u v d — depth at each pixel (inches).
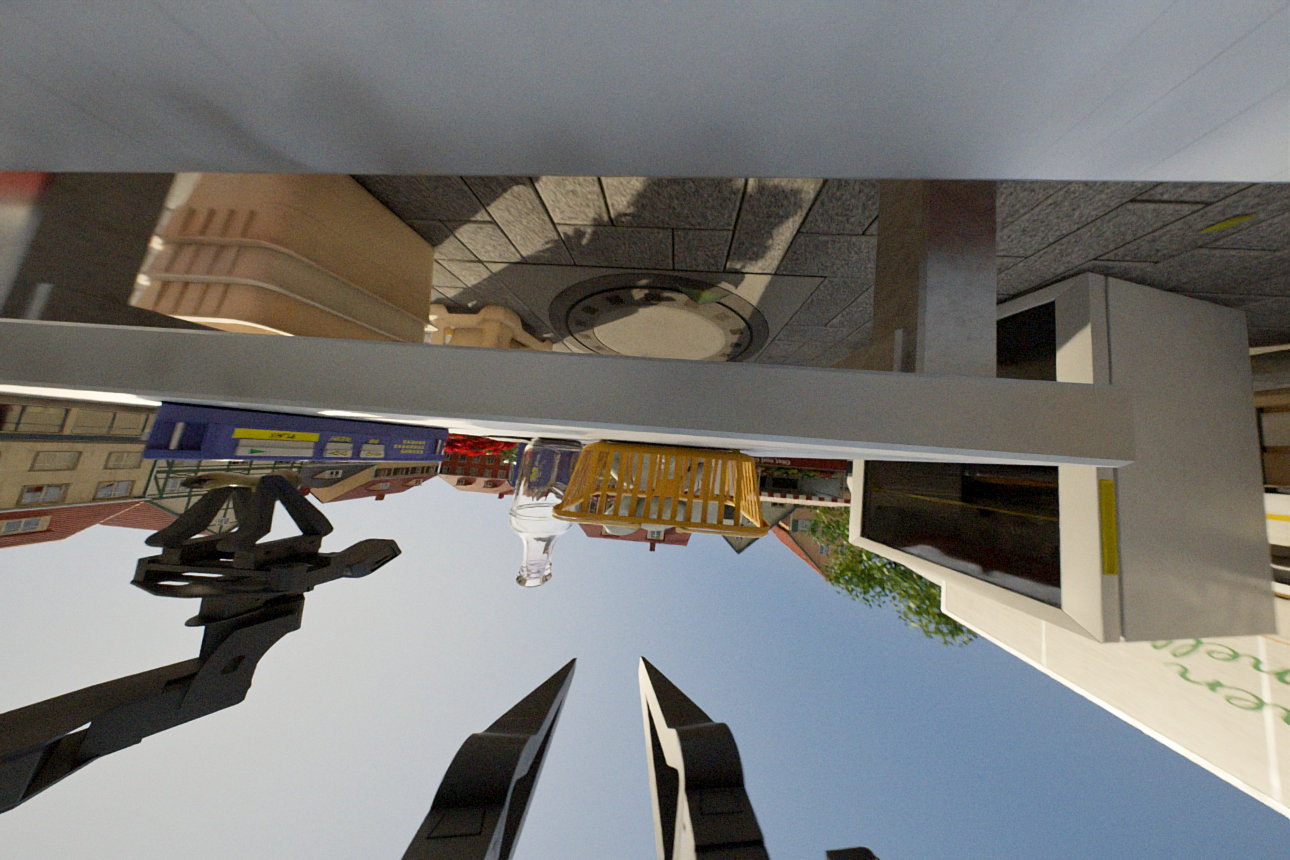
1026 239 17.98
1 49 3.51
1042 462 4.08
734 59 3.11
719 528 7.69
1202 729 66.78
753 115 3.60
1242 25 2.63
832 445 4.02
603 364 4.22
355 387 4.34
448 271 26.40
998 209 16.12
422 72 3.42
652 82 3.35
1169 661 72.16
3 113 4.29
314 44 3.25
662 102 3.54
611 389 4.17
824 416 3.99
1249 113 3.22
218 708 8.11
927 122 3.53
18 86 3.91
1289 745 57.64
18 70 3.72
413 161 4.55
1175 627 18.03
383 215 18.91
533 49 3.15
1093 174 3.98
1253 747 60.99
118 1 3.02
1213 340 21.41
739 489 8.14
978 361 4.88
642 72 3.27
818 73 3.17
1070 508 18.80
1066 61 2.93
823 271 22.38
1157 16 2.61
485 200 18.17
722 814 3.00
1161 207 15.37
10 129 4.53
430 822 2.77
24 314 6.13
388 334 19.43
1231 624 18.98
